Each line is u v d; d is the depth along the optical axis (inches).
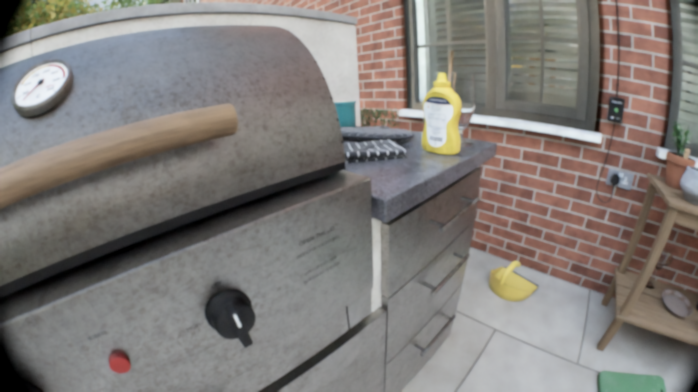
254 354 11.52
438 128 23.09
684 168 21.06
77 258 6.45
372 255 16.62
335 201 13.21
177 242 8.74
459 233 27.92
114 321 6.44
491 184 59.33
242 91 11.32
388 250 18.22
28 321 3.77
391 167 20.54
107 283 6.24
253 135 11.54
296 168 13.33
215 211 10.70
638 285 25.14
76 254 6.41
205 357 9.49
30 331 3.78
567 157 44.33
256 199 12.46
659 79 25.39
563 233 48.63
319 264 13.43
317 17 35.12
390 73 70.35
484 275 57.13
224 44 11.70
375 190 16.20
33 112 4.96
